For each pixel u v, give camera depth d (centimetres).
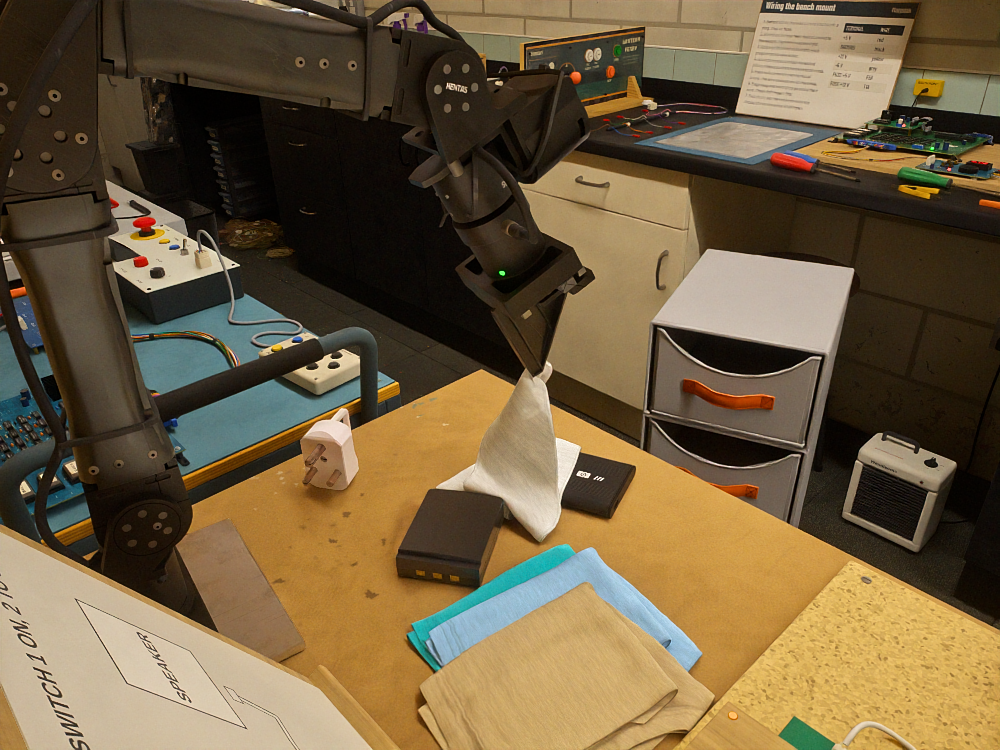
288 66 45.6
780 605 60.8
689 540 67.7
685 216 189.5
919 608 58.6
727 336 129.4
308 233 339.4
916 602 59.1
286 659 57.7
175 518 53.0
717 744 44.3
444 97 50.5
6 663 24.6
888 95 193.0
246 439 91.0
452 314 279.7
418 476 77.1
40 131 39.1
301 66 45.9
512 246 59.3
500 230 58.0
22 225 41.5
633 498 73.0
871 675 53.4
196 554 66.5
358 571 65.6
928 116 192.3
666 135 200.6
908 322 216.4
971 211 140.8
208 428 93.4
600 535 68.6
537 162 57.1
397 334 309.4
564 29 267.2
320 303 338.8
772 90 214.0
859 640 56.1
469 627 57.6
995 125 182.5
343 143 291.6
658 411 142.5
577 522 70.2
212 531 69.0
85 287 44.8
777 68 212.1
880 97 194.4
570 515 71.1
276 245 407.2
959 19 181.2
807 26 204.7
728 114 222.5
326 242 330.2
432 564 63.0
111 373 47.7
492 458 73.9
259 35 44.1
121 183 521.0
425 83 49.5
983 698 51.6
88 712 25.8
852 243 219.8
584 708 51.7
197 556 66.2
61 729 23.5
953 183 151.1
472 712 51.8
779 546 66.7
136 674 31.7
